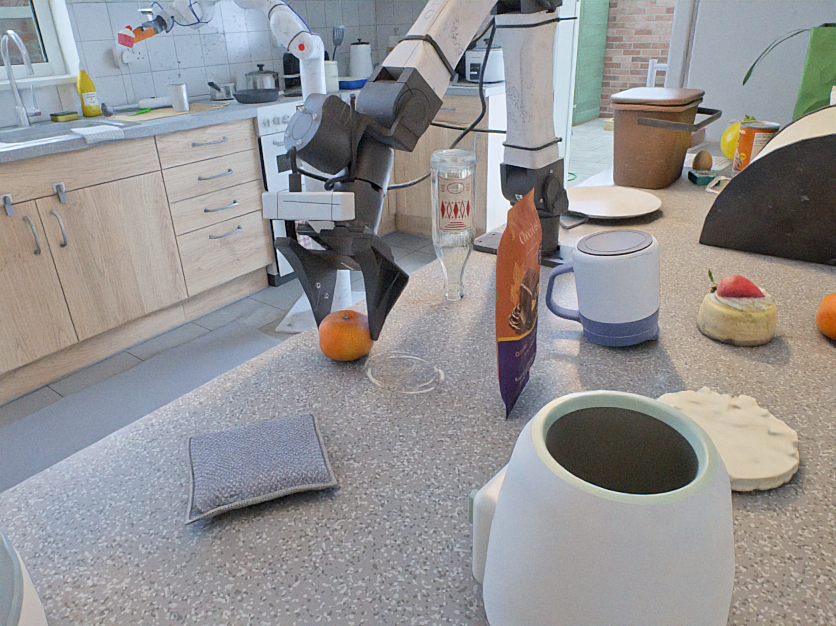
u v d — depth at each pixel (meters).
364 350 0.647
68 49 2.657
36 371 2.309
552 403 0.344
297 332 2.671
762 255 0.895
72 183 2.190
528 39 0.739
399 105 0.632
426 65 0.639
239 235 2.846
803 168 0.825
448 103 3.244
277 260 3.063
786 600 0.374
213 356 2.503
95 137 2.159
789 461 0.469
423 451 0.519
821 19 1.457
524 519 0.306
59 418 2.139
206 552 0.427
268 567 0.413
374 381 0.620
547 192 0.831
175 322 2.755
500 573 0.328
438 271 0.883
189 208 2.600
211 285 2.787
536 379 0.614
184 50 3.008
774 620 0.362
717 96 1.657
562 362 0.642
